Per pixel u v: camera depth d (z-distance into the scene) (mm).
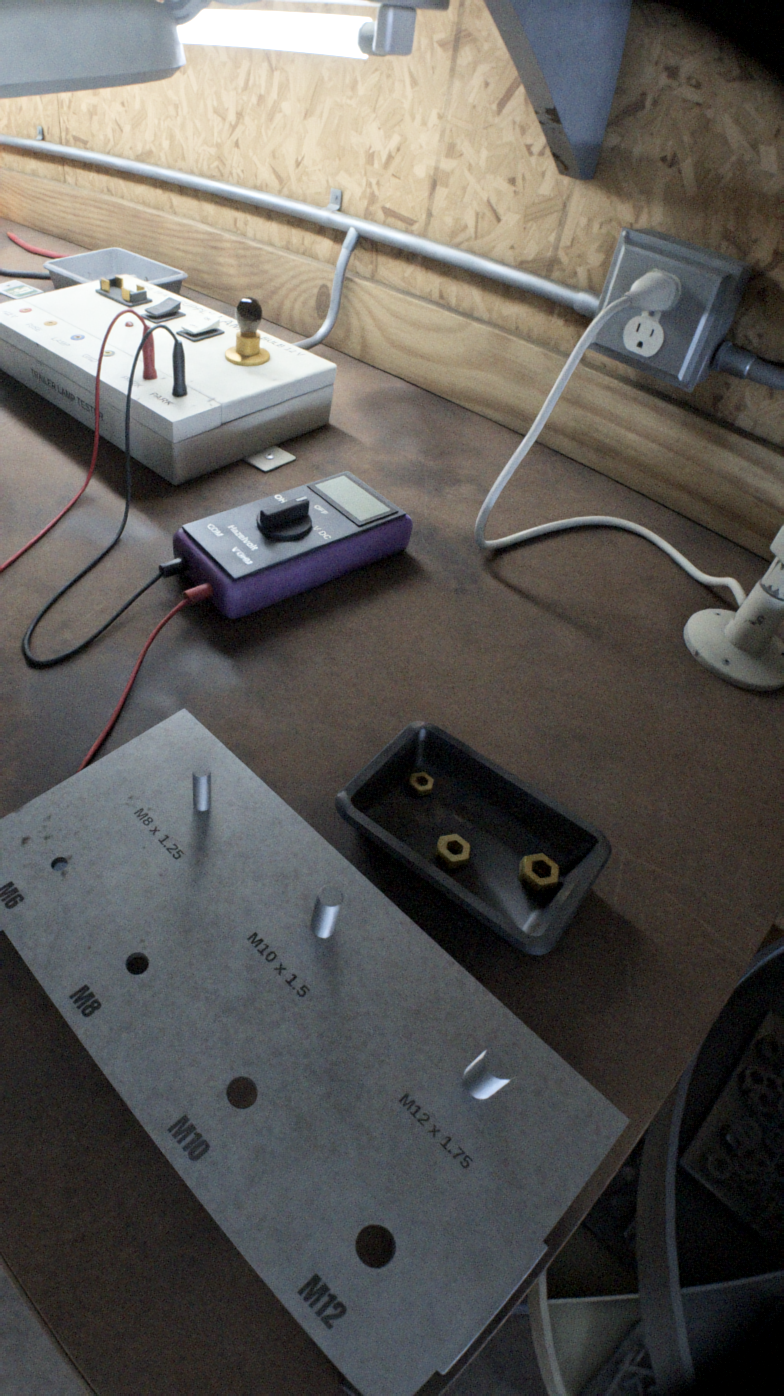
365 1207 212
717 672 489
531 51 427
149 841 300
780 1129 462
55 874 288
